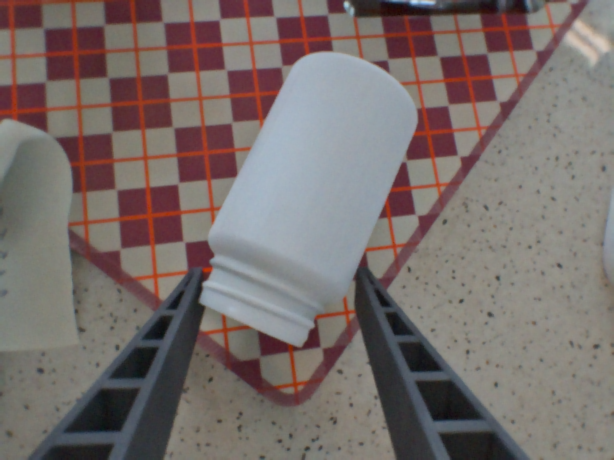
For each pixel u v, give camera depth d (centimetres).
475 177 18.7
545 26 20.1
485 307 17.8
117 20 17.8
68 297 15.4
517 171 19.0
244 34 18.3
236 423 15.9
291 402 15.9
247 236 12.2
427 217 17.8
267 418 16.1
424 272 17.7
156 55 17.7
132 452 7.7
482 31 19.7
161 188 16.8
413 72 18.9
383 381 11.1
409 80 18.8
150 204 16.6
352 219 12.9
